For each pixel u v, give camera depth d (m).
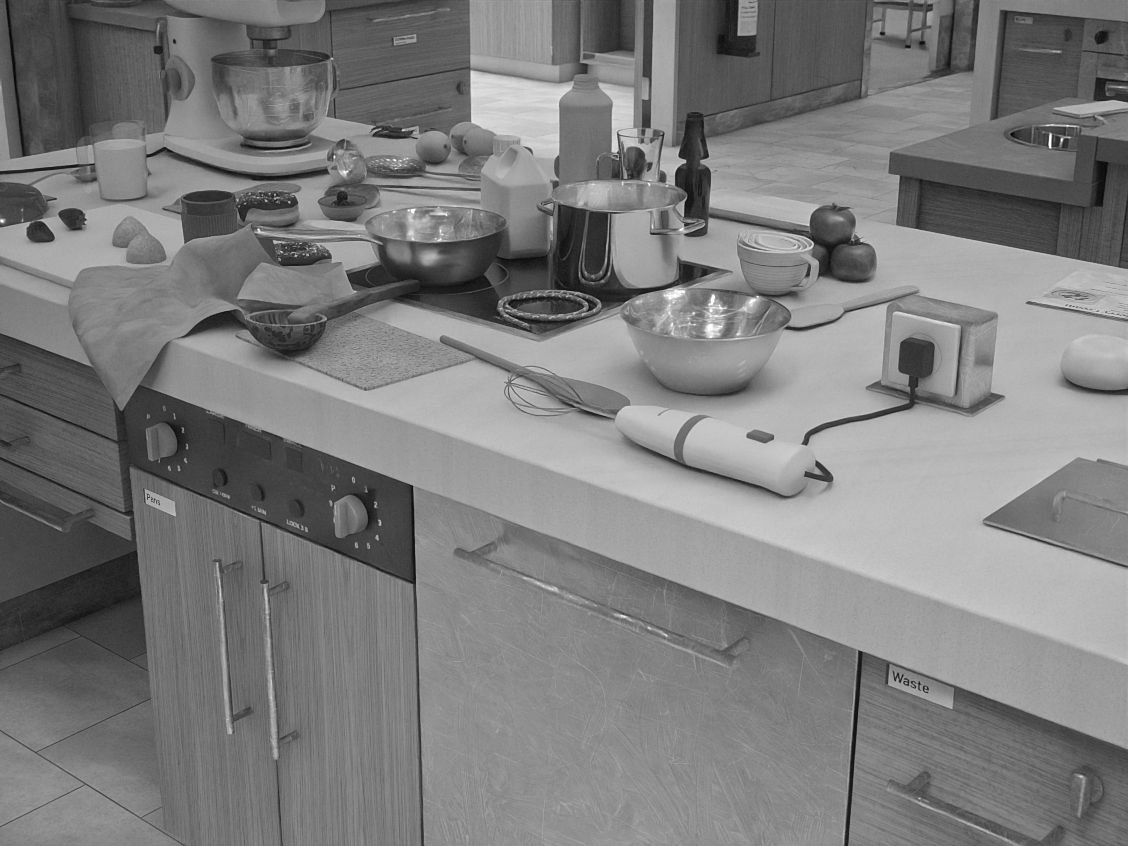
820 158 7.467
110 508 2.402
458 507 1.908
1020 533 1.598
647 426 1.762
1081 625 1.432
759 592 1.611
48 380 2.414
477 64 9.583
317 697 2.190
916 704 1.562
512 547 1.867
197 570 2.294
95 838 2.697
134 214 2.681
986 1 5.785
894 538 1.593
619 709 1.825
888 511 1.651
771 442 1.689
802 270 2.302
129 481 2.372
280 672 2.230
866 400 1.942
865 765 1.622
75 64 5.238
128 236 2.491
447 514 1.924
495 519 1.873
